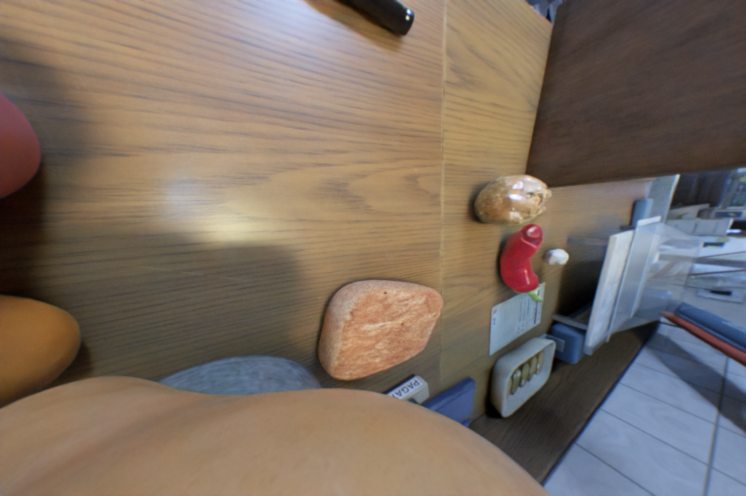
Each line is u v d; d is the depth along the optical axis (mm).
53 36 82
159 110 99
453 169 201
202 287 122
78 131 89
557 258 315
